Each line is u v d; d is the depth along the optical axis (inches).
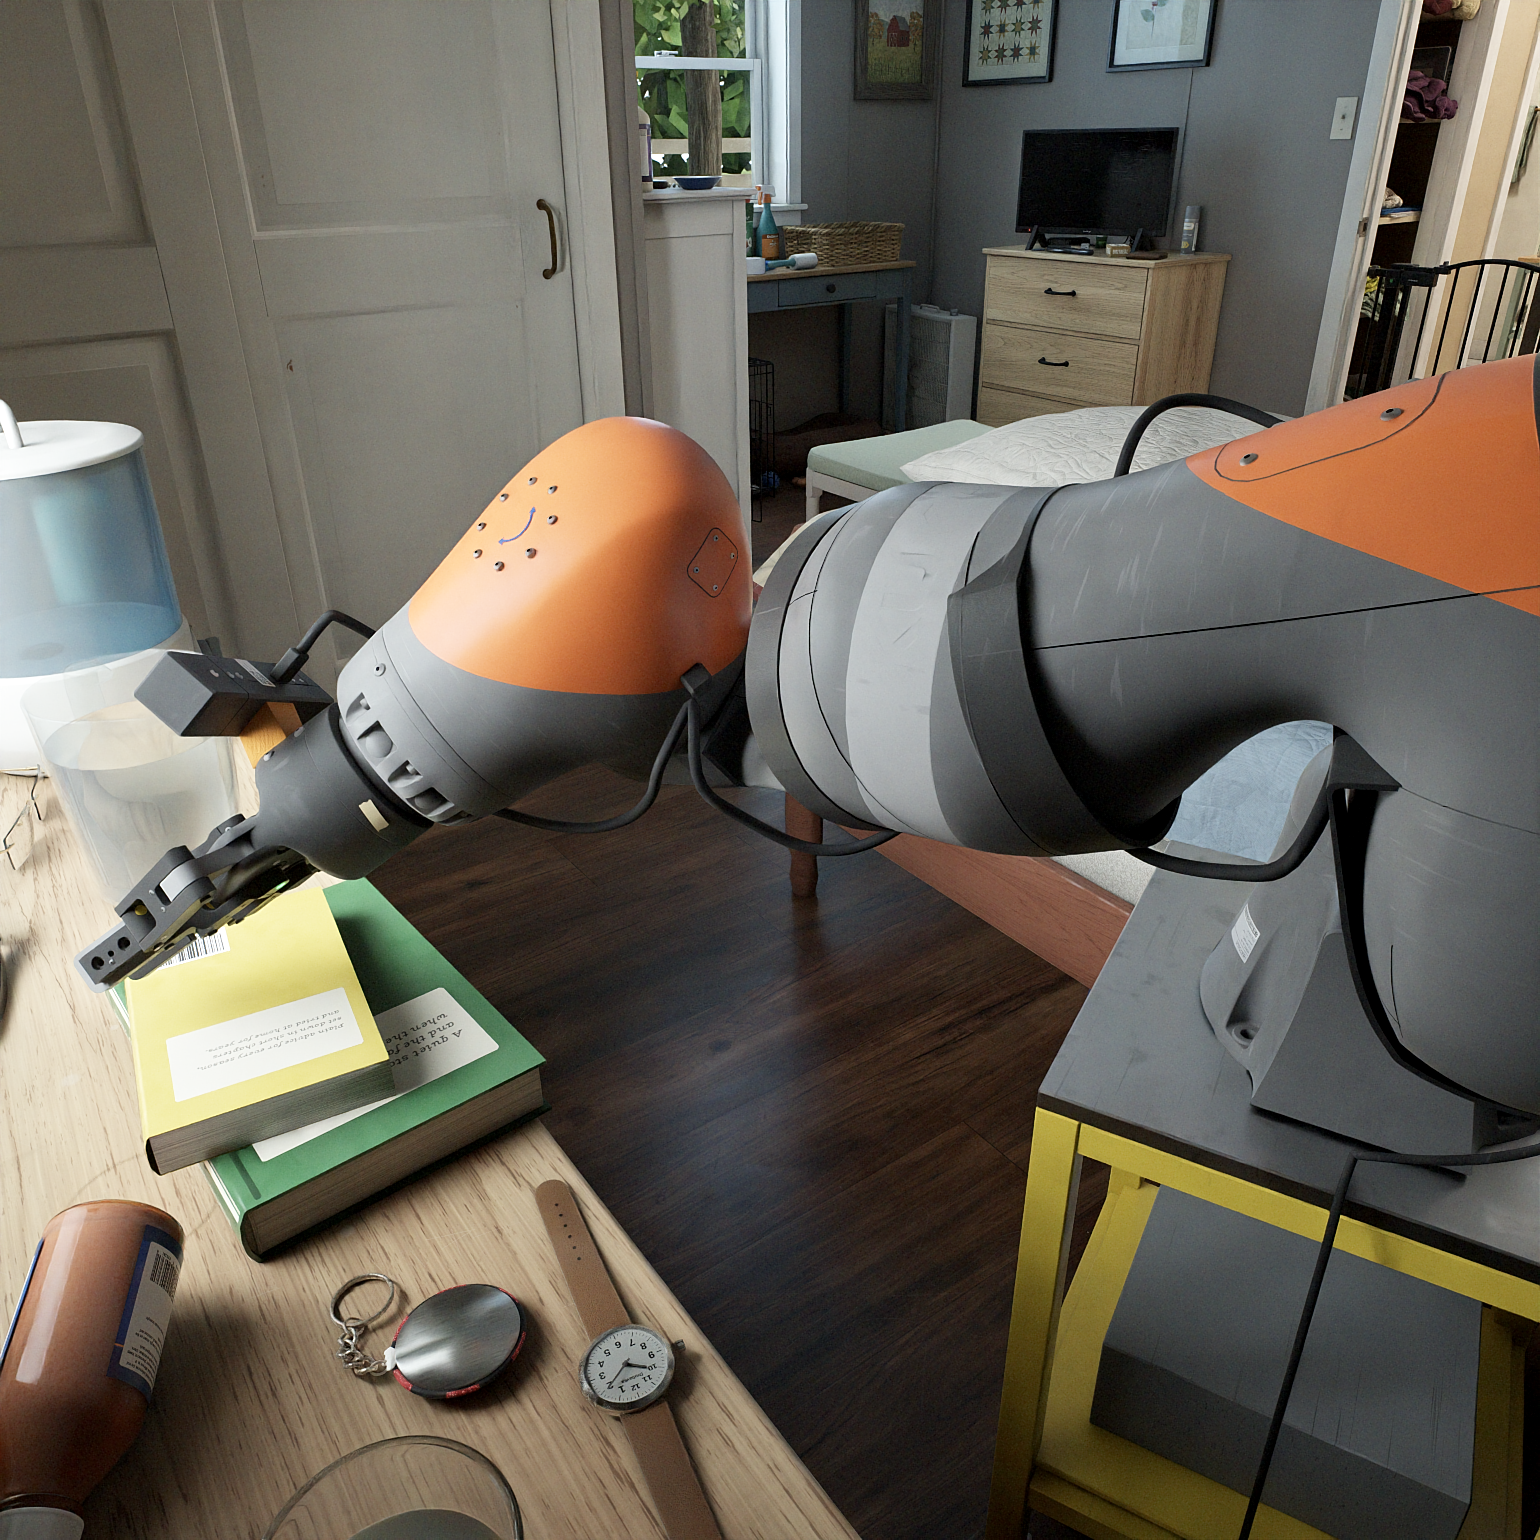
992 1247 56.85
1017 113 184.16
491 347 96.73
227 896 22.30
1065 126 177.88
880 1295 54.59
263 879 22.40
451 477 98.78
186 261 81.03
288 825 21.61
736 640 21.81
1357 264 150.05
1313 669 13.45
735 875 85.81
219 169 81.43
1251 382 165.08
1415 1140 29.11
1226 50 155.22
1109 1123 31.09
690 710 21.10
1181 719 14.54
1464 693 12.34
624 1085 66.95
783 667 17.46
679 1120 64.50
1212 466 14.41
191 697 20.66
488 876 86.18
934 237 204.90
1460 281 171.78
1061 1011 72.02
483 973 76.15
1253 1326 38.50
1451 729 12.55
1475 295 142.28
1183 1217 42.40
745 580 21.37
